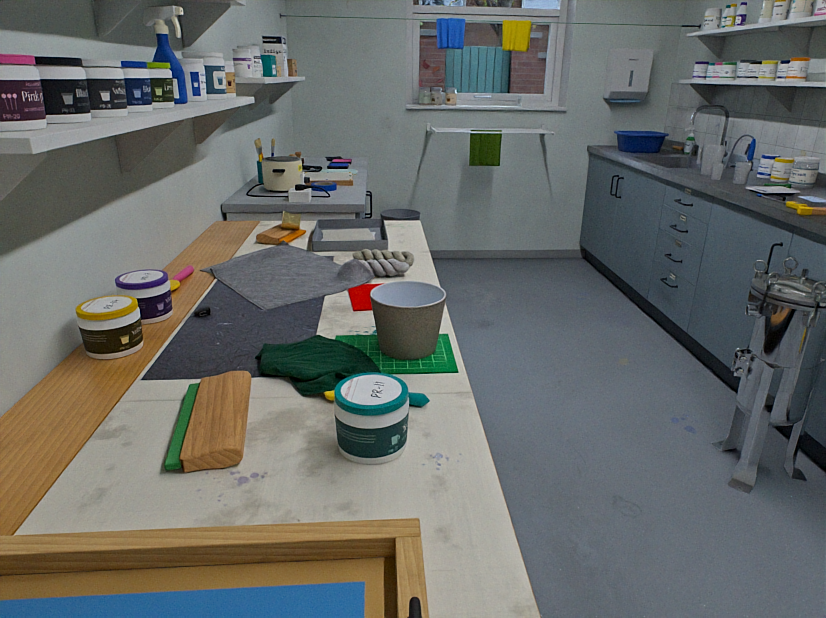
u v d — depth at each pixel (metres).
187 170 1.905
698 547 1.871
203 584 0.635
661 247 3.411
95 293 1.276
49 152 1.105
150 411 0.964
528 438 2.419
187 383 1.053
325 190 2.382
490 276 4.370
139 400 0.998
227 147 2.418
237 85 2.269
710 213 2.905
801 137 3.070
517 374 2.937
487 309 3.750
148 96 1.193
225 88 1.784
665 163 3.961
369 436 0.819
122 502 0.761
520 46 3.986
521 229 4.745
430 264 1.740
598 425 2.518
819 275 2.193
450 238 4.726
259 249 1.856
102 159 1.317
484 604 0.623
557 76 4.520
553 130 4.474
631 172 3.800
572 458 2.297
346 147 4.399
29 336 1.033
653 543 1.884
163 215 1.686
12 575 0.642
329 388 1.008
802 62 2.878
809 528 1.960
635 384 2.862
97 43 1.302
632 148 4.141
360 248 1.853
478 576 0.658
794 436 2.197
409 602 0.542
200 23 1.864
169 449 0.841
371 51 4.169
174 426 0.925
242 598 0.619
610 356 3.146
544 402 2.689
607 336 3.389
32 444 0.875
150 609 0.604
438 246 4.743
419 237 2.027
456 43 3.940
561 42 4.432
